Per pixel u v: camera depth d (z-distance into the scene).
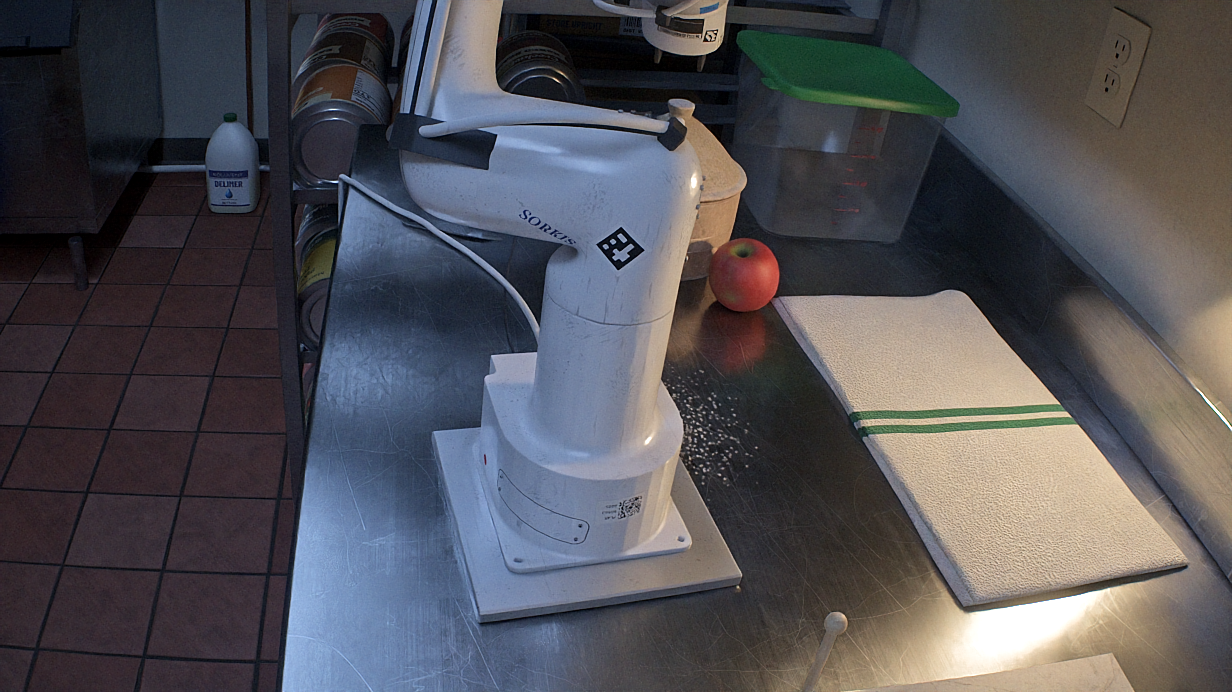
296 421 1.571
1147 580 0.687
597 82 1.919
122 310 2.378
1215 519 0.715
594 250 0.534
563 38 2.001
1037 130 1.050
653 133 0.506
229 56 2.943
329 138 1.350
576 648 0.587
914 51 1.337
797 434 0.796
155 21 2.778
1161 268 0.847
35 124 2.189
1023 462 0.791
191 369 2.217
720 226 0.967
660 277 0.544
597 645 0.591
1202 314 0.789
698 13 0.788
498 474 0.639
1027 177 1.074
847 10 1.489
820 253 1.079
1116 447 0.835
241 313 2.436
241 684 1.529
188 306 2.433
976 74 1.176
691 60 2.497
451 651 0.573
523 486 0.614
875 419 0.813
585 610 0.614
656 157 0.513
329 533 0.640
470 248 0.988
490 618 0.593
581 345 0.566
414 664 0.561
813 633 0.618
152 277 2.526
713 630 0.612
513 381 0.664
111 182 2.482
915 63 1.336
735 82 1.979
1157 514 0.758
